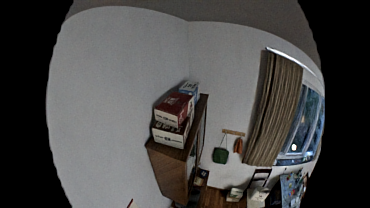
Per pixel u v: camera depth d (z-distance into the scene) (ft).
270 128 3.660
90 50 0.839
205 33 3.685
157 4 1.488
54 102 0.389
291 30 1.126
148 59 1.986
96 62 0.968
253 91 3.802
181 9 1.978
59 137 0.457
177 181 2.260
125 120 1.606
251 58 3.393
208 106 4.784
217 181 6.596
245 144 4.796
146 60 1.934
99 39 0.927
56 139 0.391
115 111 1.389
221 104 4.528
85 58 0.794
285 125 3.279
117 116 1.434
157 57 2.265
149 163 2.389
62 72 0.484
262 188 4.348
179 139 1.971
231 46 3.529
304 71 2.320
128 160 1.703
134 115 1.812
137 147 1.946
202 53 4.024
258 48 3.141
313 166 2.521
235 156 5.279
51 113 0.324
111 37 1.104
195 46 4.010
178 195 2.605
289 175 3.724
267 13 1.133
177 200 2.812
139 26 1.568
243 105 4.173
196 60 4.214
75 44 0.593
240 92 4.034
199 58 4.141
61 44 0.351
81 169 0.757
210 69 4.154
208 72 4.228
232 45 3.501
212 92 4.480
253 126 4.314
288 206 2.292
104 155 1.191
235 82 3.971
